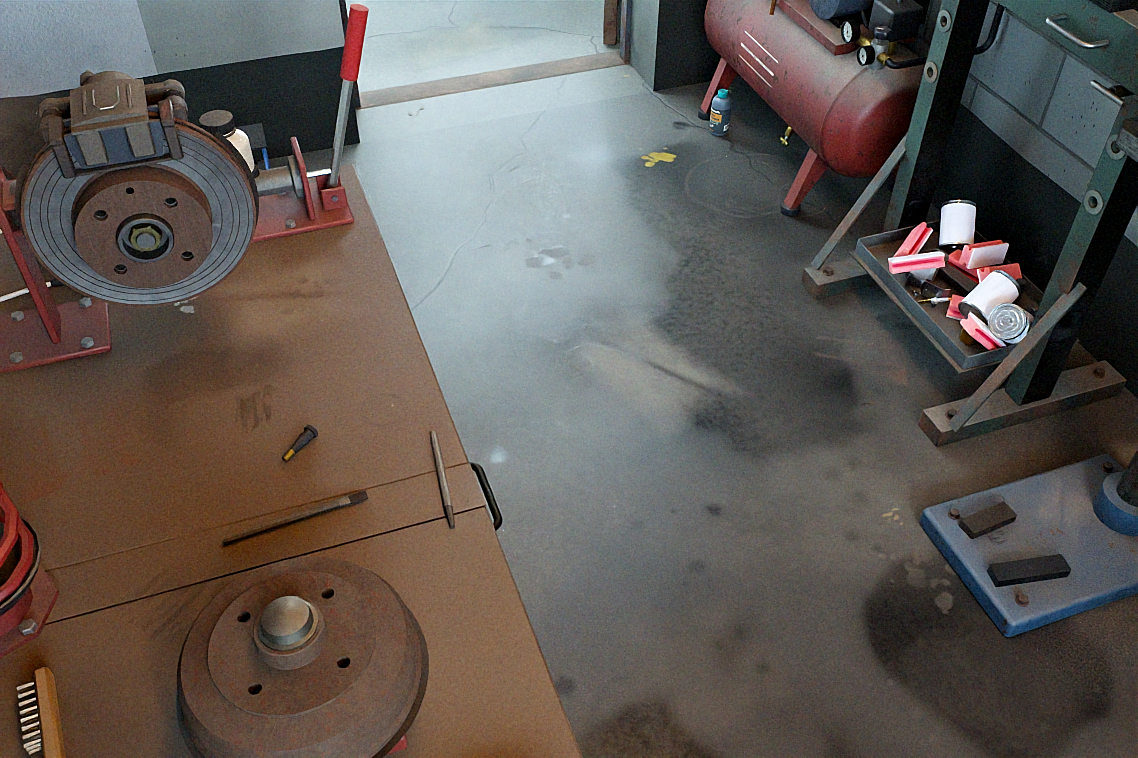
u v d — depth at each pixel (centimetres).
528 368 251.2
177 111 111.0
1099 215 200.0
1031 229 265.0
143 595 102.1
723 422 238.5
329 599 89.4
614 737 183.5
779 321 263.9
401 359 126.6
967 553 206.2
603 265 280.1
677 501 221.8
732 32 306.8
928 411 234.3
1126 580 201.7
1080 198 247.0
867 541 214.5
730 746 182.4
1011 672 193.0
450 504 109.5
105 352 127.3
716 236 289.7
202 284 123.4
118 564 104.8
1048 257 261.5
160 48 284.8
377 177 310.1
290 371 125.0
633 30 351.8
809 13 279.7
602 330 261.2
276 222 145.4
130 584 103.0
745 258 282.6
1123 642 197.7
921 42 289.0
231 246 121.4
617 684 190.9
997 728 185.0
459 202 301.0
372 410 120.4
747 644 197.0
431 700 94.2
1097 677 192.3
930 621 200.8
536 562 210.4
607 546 213.3
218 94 298.6
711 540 214.5
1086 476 220.7
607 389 246.1
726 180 309.7
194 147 111.9
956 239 253.4
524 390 245.8
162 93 114.6
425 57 364.2
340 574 92.0
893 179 306.0
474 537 107.3
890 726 185.2
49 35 273.1
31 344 127.0
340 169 156.5
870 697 189.3
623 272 278.0
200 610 100.9
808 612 202.2
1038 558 202.9
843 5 267.7
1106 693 190.0
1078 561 204.9
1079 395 239.0
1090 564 204.4
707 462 229.8
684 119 334.8
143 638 98.7
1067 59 240.9
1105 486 210.9
